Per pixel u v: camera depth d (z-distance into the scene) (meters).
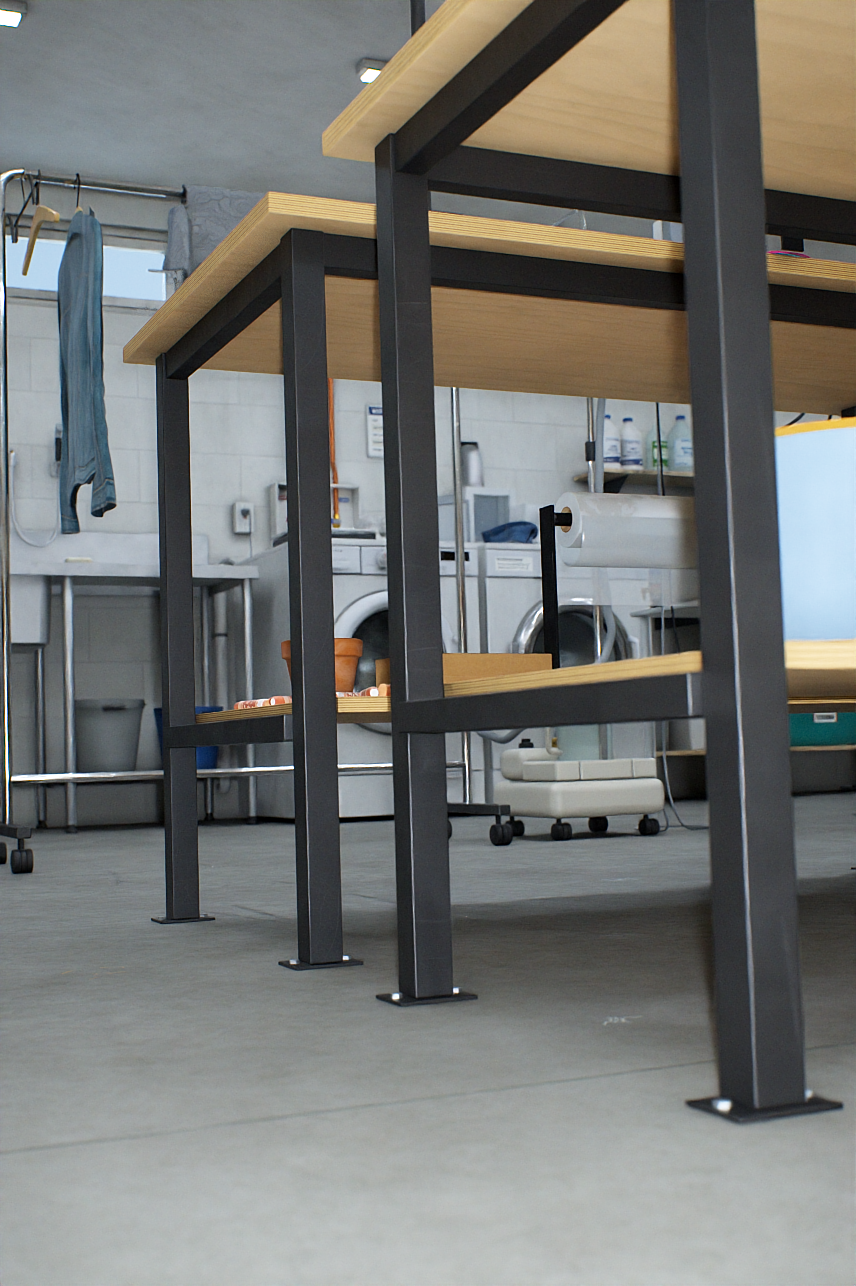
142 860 3.676
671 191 1.652
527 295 2.077
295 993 1.545
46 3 4.542
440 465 6.504
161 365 2.312
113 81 5.077
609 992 1.490
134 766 5.471
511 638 5.642
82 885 2.984
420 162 1.491
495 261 1.891
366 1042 1.271
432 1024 1.345
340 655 2.243
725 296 1.014
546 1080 1.104
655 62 1.380
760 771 0.997
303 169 5.890
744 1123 0.961
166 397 2.308
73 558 5.358
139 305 6.068
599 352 2.390
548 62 1.282
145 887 2.891
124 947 1.970
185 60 4.941
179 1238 0.766
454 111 1.393
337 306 2.101
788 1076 0.988
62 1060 1.234
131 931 2.152
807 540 1.159
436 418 6.513
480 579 5.665
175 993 1.569
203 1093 1.096
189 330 2.191
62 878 3.181
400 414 1.499
